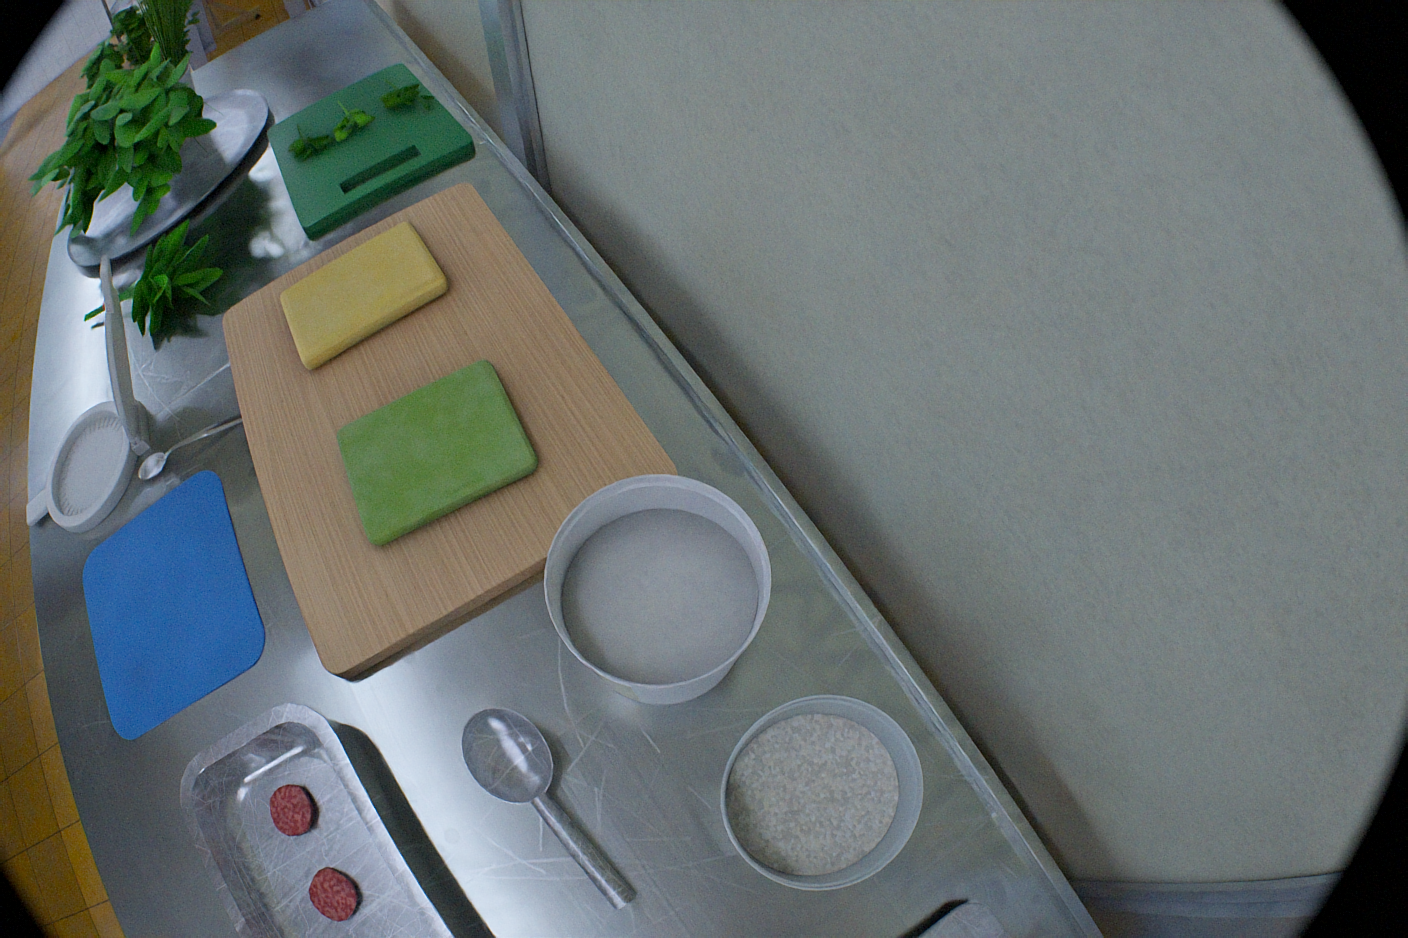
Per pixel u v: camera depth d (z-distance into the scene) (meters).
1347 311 0.134
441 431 0.516
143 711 0.444
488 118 0.917
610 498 0.424
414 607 0.476
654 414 0.565
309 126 0.769
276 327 0.597
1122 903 0.385
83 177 0.645
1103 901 0.413
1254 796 0.244
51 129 2.484
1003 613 0.427
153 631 0.477
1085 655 0.360
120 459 0.535
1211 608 0.250
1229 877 0.273
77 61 3.104
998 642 0.448
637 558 0.429
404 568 0.489
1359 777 0.167
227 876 0.363
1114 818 0.386
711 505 0.427
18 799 0.964
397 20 1.132
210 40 2.484
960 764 0.438
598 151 0.635
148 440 0.560
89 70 0.606
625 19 0.446
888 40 0.263
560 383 0.558
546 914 0.397
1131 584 0.300
